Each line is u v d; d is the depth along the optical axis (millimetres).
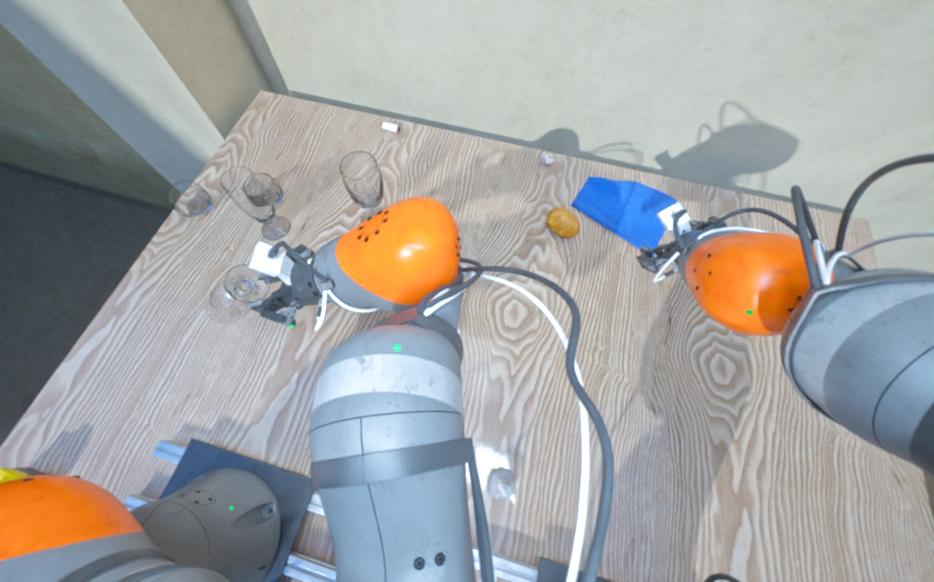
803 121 894
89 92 1169
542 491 730
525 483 736
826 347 281
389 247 383
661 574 675
